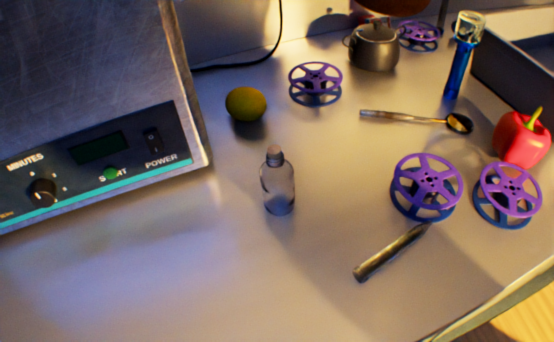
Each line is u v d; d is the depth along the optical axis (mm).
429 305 353
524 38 651
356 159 494
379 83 608
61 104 325
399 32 734
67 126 346
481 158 485
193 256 407
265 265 397
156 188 477
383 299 363
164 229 433
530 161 433
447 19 783
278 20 675
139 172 432
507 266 373
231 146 522
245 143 524
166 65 346
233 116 537
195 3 587
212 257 406
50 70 295
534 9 606
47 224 443
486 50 560
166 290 380
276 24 680
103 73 323
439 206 398
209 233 427
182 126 411
